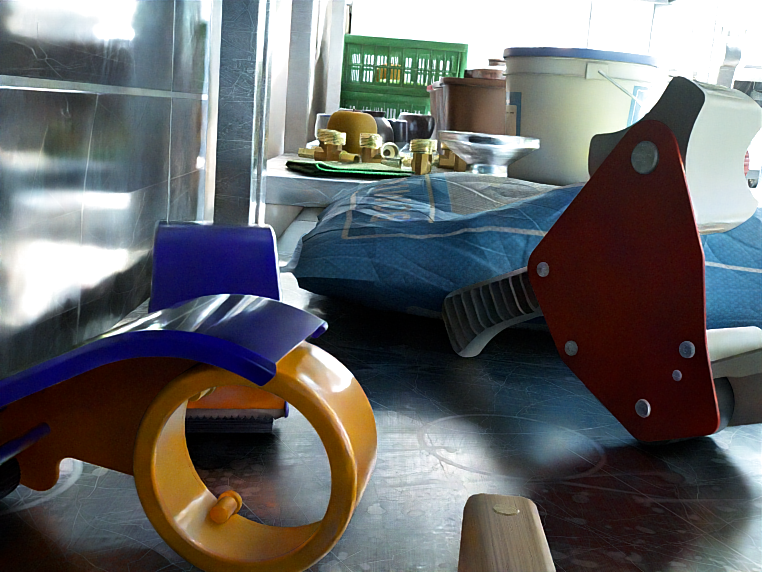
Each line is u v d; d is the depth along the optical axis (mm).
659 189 451
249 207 1003
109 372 341
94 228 666
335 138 1437
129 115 735
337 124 1754
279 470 402
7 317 518
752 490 420
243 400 426
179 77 902
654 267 456
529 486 406
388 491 389
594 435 479
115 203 714
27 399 349
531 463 433
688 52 2949
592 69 1273
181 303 323
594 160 489
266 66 1077
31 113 531
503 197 770
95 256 673
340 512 293
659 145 450
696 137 443
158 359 337
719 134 452
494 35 3280
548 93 1304
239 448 424
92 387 344
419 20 3271
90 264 662
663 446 471
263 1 983
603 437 477
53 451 351
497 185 807
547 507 385
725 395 472
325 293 677
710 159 454
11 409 351
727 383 476
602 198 481
